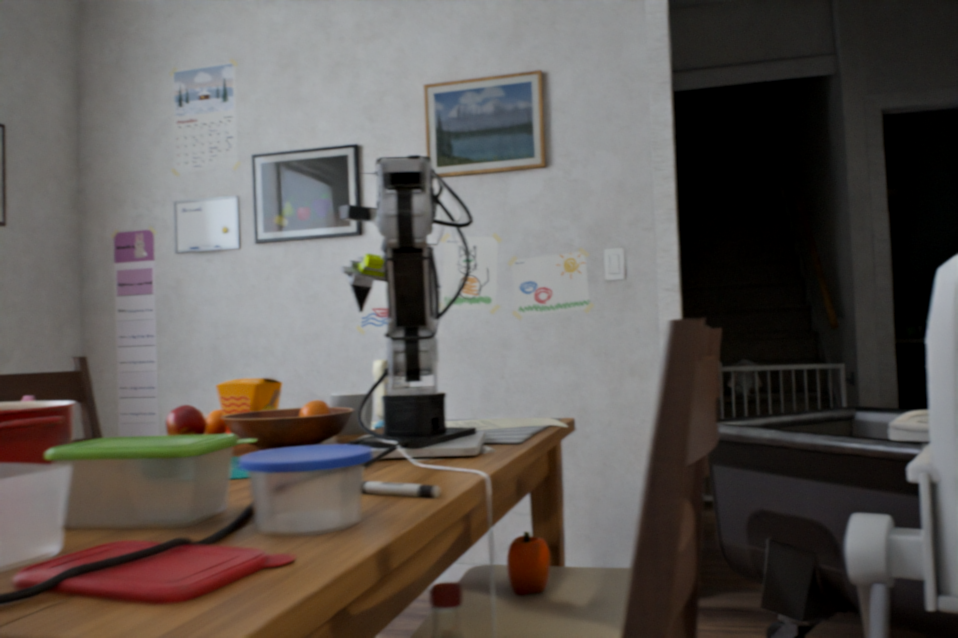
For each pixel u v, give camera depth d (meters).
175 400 3.424
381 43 3.212
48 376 1.797
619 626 1.265
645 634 0.582
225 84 3.386
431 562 0.966
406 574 0.884
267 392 1.610
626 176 2.960
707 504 4.465
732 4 4.414
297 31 3.306
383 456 1.176
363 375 3.210
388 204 1.214
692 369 0.576
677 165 7.767
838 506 2.125
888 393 4.065
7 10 3.203
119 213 3.509
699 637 2.504
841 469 2.107
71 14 3.549
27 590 0.565
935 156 6.225
